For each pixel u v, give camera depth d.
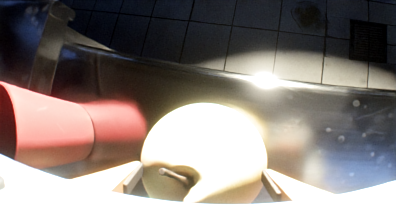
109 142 0.195
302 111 0.183
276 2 1.191
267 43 1.134
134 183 0.097
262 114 0.187
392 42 1.041
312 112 0.181
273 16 1.170
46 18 0.255
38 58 0.246
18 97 0.125
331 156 0.168
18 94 0.128
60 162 0.154
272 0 1.197
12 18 0.271
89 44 0.346
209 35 1.187
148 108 0.201
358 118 0.174
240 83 0.197
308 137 0.176
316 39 1.106
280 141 0.178
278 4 1.186
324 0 1.159
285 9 1.173
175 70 0.209
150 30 1.243
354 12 1.117
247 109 0.190
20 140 0.109
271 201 0.163
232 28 1.181
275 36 1.139
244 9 1.203
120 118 0.201
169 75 0.208
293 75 1.070
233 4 1.220
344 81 1.025
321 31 1.113
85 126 0.189
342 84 1.023
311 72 1.062
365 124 0.171
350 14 1.117
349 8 1.127
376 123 0.170
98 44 0.368
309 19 1.139
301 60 1.086
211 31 1.192
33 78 0.237
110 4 1.341
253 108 0.189
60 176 0.188
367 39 1.067
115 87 0.211
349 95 0.181
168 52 1.190
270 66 1.098
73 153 0.166
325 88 0.187
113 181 0.081
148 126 0.196
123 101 0.206
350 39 1.081
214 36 1.181
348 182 0.158
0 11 0.285
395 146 0.160
